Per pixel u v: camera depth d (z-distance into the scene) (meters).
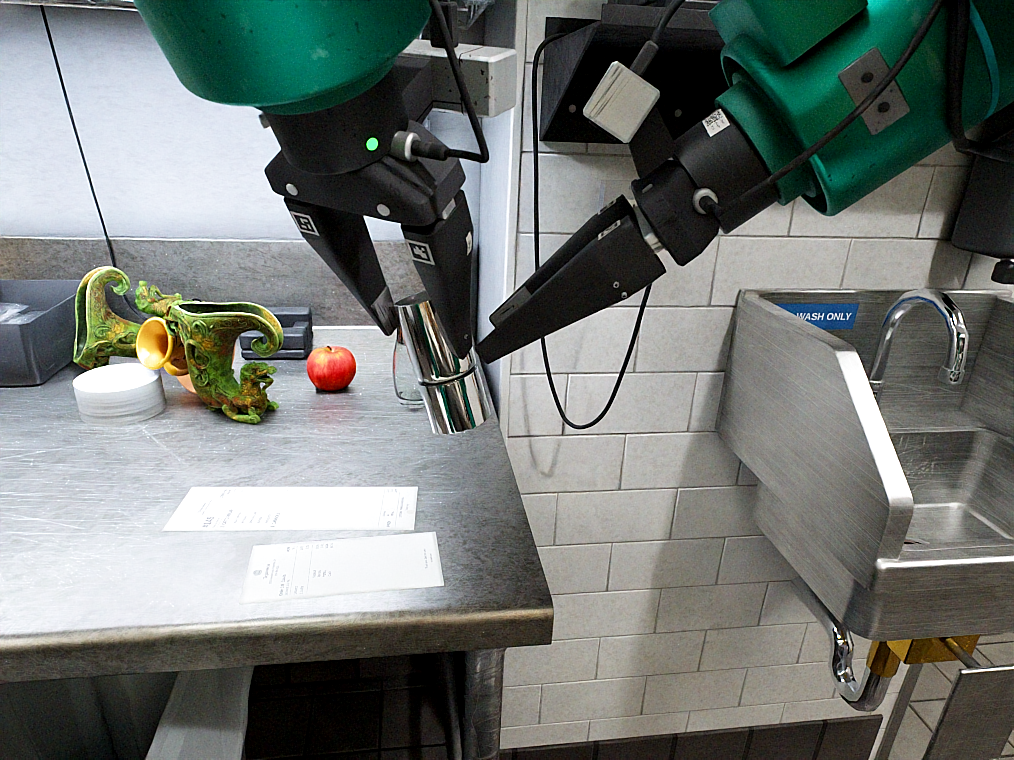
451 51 0.229
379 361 1.072
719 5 0.312
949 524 0.999
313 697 1.545
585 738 1.287
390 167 0.265
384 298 0.378
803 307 0.967
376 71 0.238
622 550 1.119
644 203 0.304
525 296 0.397
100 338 0.948
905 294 0.921
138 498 0.679
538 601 0.559
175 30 0.201
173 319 0.821
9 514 0.645
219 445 0.790
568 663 1.204
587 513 1.079
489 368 1.106
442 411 0.388
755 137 0.297
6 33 1.012
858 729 1.374
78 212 1.123
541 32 0.795
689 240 0.305
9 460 0.740
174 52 0.211
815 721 1.353
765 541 1.153
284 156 0.280
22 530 0.622
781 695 1.314
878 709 1.370
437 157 0.260
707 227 0.313
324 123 0.244
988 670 0.785
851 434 0.721
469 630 0.549
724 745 1.337
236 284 1.163
